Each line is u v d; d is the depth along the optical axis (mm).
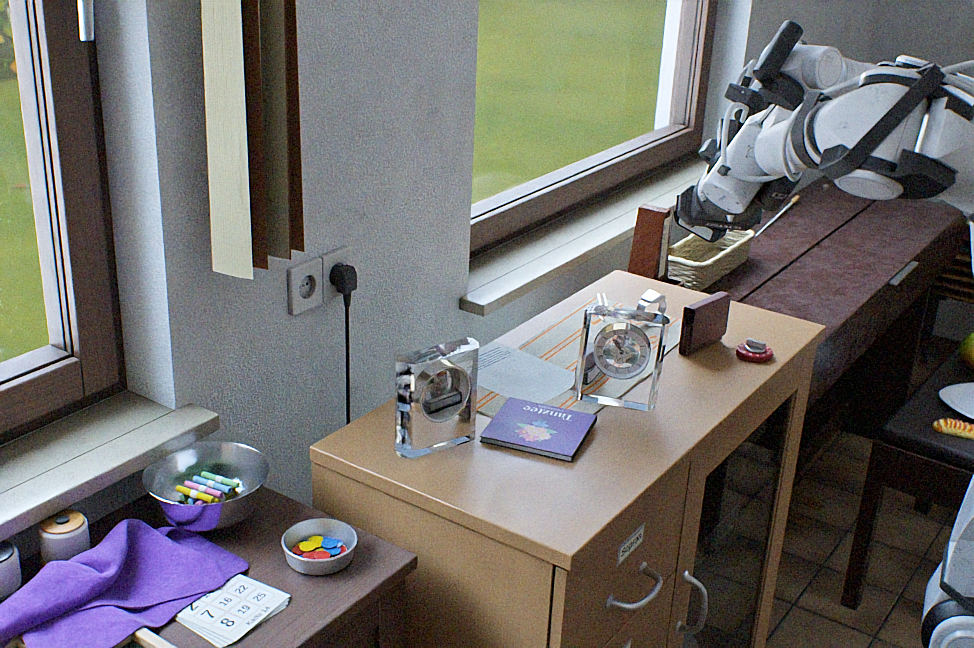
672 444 1744
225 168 1557
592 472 1661
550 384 1898
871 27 4003
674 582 1872
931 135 1277
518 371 1937
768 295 2632
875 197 1328
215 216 1594
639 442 1746
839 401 3659
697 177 3089
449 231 2189
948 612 1809
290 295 1852
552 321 2141
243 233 1584
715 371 1978
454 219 2192
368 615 1541
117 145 1600
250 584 1501
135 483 1688
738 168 1519
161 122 1553
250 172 1591
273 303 1833
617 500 1597
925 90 1265
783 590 2965
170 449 1643
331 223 1898
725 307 2052
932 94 1282
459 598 1624
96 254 1621
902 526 3256
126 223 1643
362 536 1617
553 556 1493
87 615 1403
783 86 1805
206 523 1559
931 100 1298
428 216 2120
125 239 1656
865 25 3942
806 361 2162
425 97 2018
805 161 1376
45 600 1390
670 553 1813
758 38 3192
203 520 1554
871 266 2830
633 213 2792
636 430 1779
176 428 1664
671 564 1831
